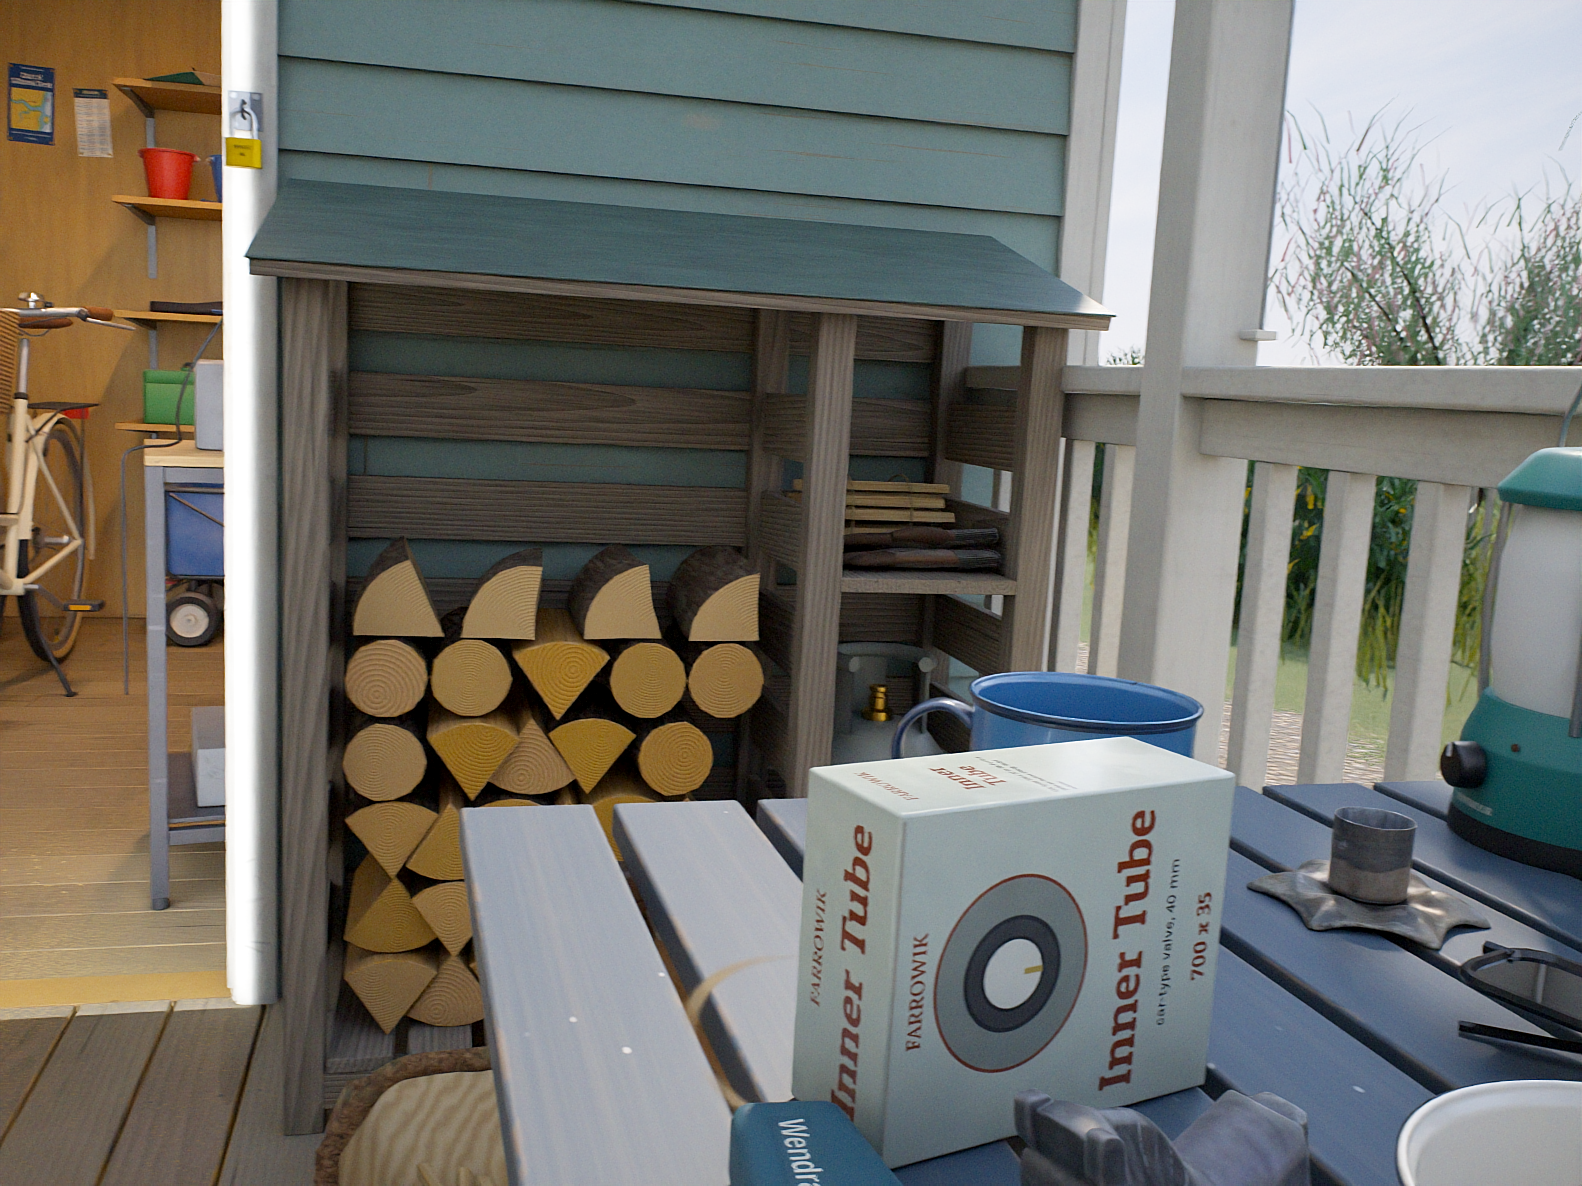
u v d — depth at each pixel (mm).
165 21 4573
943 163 2081
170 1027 1924
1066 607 1825
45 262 4597
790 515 1858
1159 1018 390
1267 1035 441
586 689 1910
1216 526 1513
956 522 2038
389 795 1688
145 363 4714
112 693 3759
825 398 1690
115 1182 1561
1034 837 357
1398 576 5765
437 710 1801
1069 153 2112
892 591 1748
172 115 4620
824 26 2015
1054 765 388
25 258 4582
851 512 1960
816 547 1716
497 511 1977
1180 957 391
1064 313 1685
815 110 2029
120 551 4784
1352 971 495
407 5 1878
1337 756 1291
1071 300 1745
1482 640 683
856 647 1995
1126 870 375
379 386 1914
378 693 1677
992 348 2140
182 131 4634
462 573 2003
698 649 1784
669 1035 418
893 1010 343
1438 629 1154
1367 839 545
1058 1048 373
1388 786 745
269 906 1988
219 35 4617
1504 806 634
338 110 1875
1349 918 533
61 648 4050
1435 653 1157
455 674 1700
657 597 2050
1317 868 583
